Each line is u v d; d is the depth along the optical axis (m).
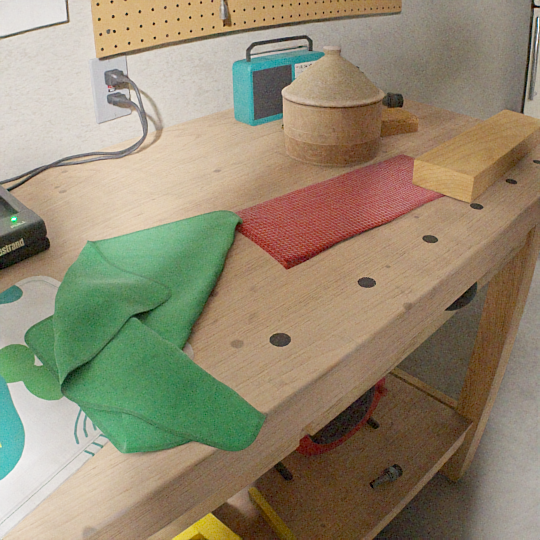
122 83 0.849
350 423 1.082
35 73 0.760
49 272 0.568
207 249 0.589
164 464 0.357
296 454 1.139
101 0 0.763
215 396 0.399
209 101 1.027
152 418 0.383
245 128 0.948
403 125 0.906
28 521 0.308
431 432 1.170
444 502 1.261
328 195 0.701
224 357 0.451
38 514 0.314
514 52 1.946
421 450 1.128
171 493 0.350
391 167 0.780
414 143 0.875
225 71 1.024
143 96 0.920
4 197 0.660
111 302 0.490
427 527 1.202
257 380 0.427
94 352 0.446
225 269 0.565
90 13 0.781
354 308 0.503
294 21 1.063
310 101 0.743
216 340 0.470
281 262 0.571
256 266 0.568
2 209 0.673
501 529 1.166
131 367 0.424
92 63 0.819
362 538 0.949
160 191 0.733
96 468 0.351
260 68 0.907
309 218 0.648
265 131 0.931
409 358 1.742
